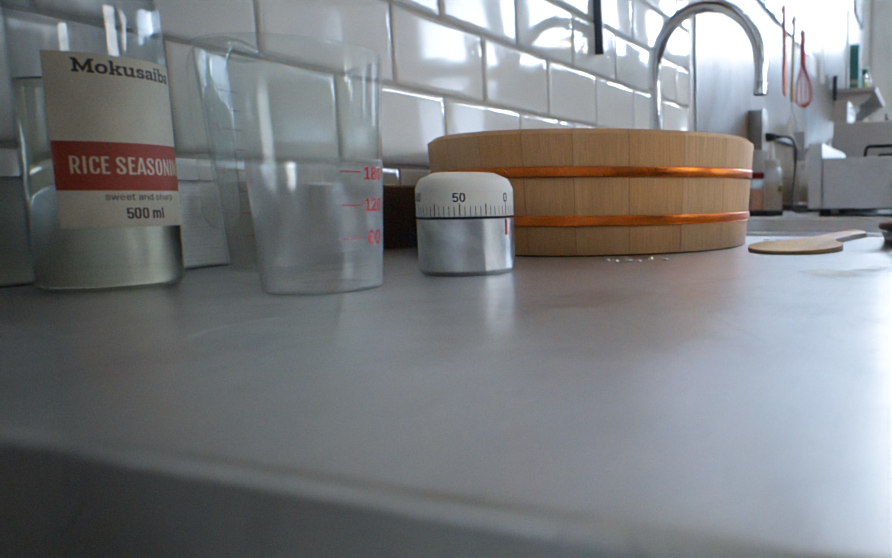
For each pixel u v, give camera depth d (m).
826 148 1.615
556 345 0.233
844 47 4.189
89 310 0.315
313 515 0.123
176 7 0.501
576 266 0.502
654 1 1.347
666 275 0.439
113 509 0.141
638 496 0.115
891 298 0.333
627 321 0.277
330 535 0.122
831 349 0.224
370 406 0.166
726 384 0.183
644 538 0.103
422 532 0.116
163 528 0.137
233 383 0.188
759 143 2.061
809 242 0.663
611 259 0.556
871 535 0.101
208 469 0.132
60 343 0.242
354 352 0.225
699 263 0.516
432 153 0.644
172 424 0.154
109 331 0.264
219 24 0.531
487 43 0.849
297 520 0.125
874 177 1.526
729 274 0.442
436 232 0.437
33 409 0.166
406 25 0.719
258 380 0.191
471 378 0.191
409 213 0.713
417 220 0.449
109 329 0.268
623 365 0.205
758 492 0.116
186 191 0.499
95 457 0.142
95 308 0.321
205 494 0.132
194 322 0.283
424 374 0.196
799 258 0.550
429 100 0.755
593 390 0.178
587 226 0.580
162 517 0.137
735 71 1.908
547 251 0.585
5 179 0.401
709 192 0.623
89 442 0.144
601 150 0.569
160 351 0.229
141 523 0.139
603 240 0.584
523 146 0.571
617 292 0.362
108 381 0.191
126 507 0.140
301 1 0.599
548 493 0.116
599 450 0.136
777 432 0.145
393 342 0.240
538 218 0.579
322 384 0.186
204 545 0.134
